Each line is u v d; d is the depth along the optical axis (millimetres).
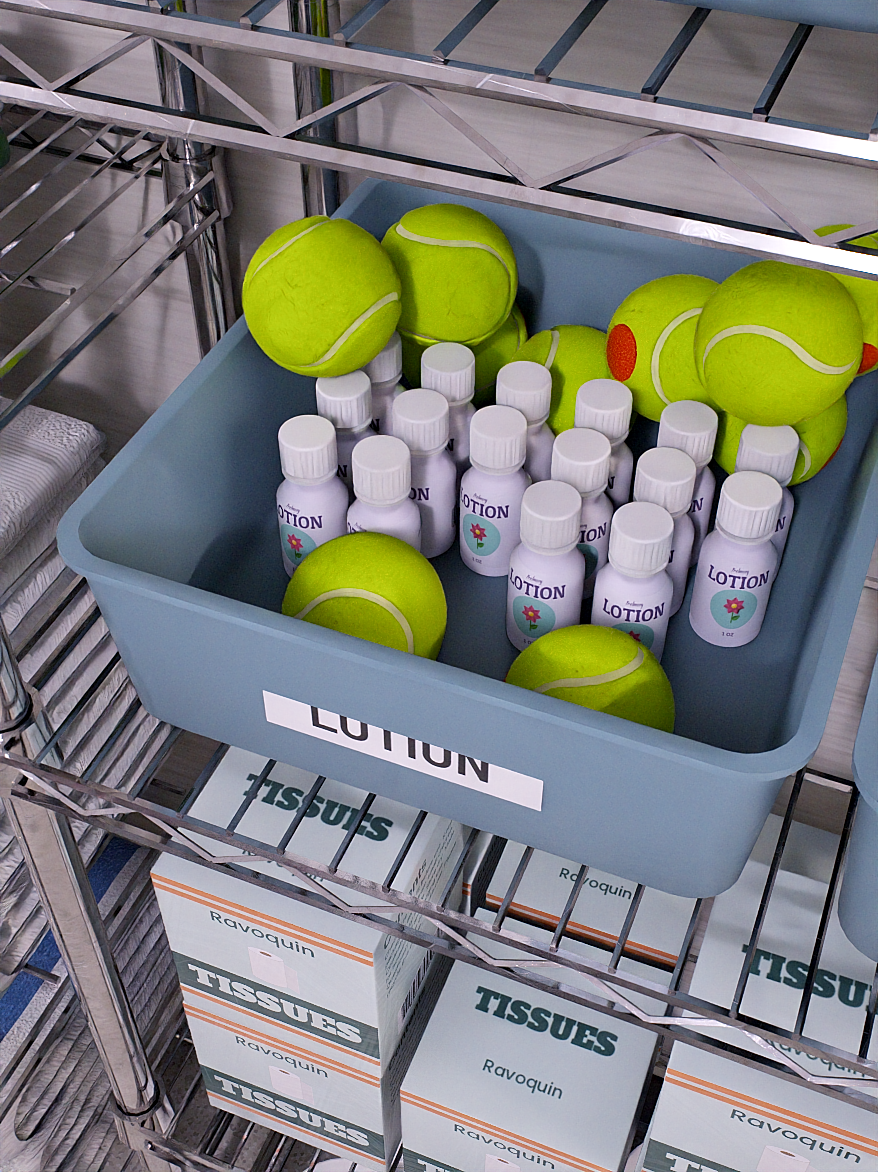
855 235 267
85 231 845
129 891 882
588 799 476
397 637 529
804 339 524
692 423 572
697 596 580
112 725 863
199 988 711
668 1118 605
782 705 561
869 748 429
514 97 275
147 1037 854
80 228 689
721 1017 476
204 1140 806
